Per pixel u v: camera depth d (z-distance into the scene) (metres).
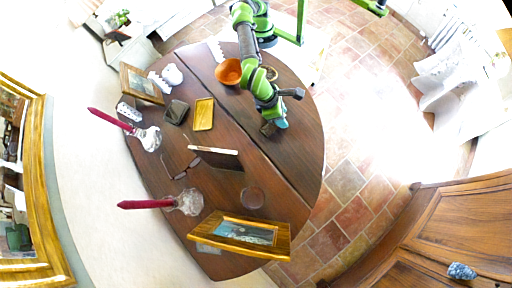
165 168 0.603
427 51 1.279
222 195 0.591
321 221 1.170
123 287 0.270
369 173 1.180
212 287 0.549
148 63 1.299
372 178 1.168
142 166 0.664
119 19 0.960
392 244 0.780
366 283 0.681
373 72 1.335
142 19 1.275
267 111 0.477
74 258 0.192
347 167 1.219
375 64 1.348
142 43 1.105
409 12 1.172
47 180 0.226
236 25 0.417
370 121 1.256
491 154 0.562
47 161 0.247
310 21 1.556
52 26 0.528
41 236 0.138
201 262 0.551
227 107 0.656
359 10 1.523
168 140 0.667
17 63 0.165
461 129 0.840
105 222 0.368
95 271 0.236
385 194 1.123
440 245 0.427
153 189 0.635
